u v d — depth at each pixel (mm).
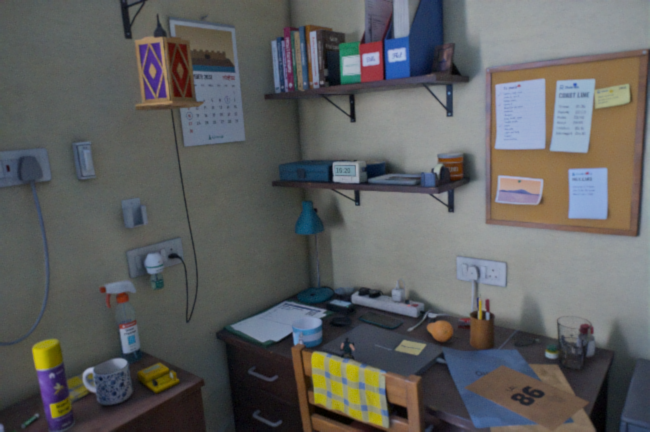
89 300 1432
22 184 1269
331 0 1880
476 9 1548
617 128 1363
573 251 1508
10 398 1284
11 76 1232
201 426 1361
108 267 1471
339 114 1961
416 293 1898
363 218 1987
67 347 1391
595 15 1352
